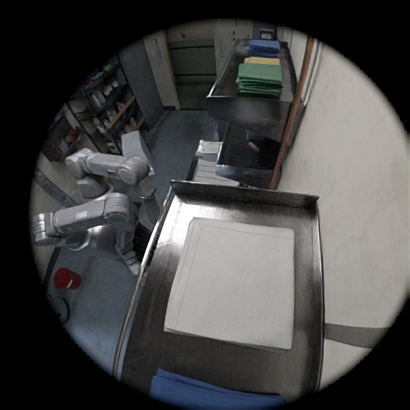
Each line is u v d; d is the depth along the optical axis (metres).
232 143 0.896
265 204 0.367
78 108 2.021
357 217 0.201
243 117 0.546
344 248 0.221
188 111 3.439
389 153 0.151
